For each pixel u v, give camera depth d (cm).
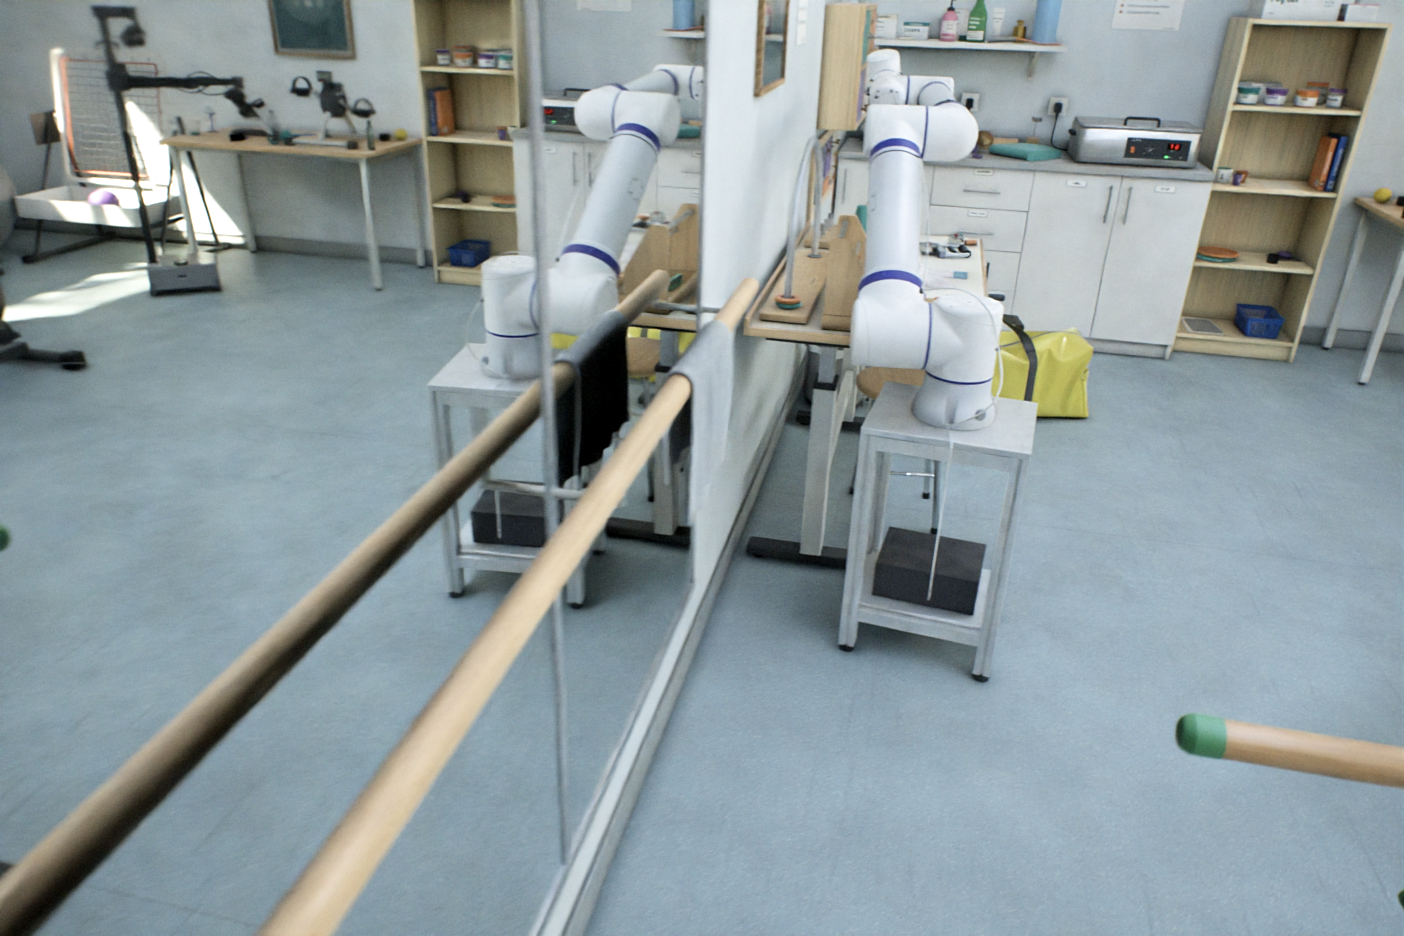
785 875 197.9
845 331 265.1
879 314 232.2
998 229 474.3
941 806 215.7
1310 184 465.9
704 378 165.9
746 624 275.1
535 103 113.0
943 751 231.2
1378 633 278.9
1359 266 491.9
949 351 231.2
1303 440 399.7
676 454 176.3
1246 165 482.5
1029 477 362.9
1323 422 417.2
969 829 209.9
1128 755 231.6
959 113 255.9
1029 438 233.9
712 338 174.9
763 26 246.0
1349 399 442.1
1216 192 490.4
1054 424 408.0
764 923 187.6
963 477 361.5
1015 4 478.7
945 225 479.1
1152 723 242.0
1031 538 322.4
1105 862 202.9
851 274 258.0
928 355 232.4
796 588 292.2
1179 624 280.4
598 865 189.2
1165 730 239.8
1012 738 235.9
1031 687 253.3
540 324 124.1
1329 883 199.5
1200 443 394.4
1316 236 469.1
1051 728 239.4
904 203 246.2
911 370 324.2
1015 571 303.8
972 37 467.1
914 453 235.7
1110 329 481.8
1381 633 278.9
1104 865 202.2
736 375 280.2
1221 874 200.9
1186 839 209.0
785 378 392.1
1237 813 216.0
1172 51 472.0
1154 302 472.0
